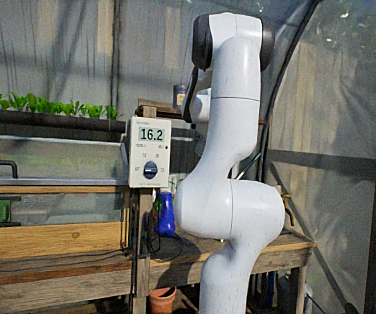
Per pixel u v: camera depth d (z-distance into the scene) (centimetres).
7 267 59.0
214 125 45.1
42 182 63.4
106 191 70.4
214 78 45.7
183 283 73.1
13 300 57.1
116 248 72.5
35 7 108.5
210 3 126.0
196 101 88.9
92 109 124.3
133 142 58.0
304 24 143.6
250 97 42.6
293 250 88.5
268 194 45.7
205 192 44.3
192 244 80.2
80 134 150.3
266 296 140.1
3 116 108.9
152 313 114.9
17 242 63.1
